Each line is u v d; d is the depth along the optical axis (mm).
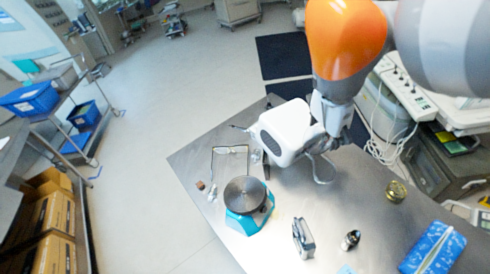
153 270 1415
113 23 4944
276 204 741
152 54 4200
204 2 6217
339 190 731
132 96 3158
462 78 144
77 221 1523
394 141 1756
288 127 638
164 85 3173
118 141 2487
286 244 641
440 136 1215
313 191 749
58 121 3012
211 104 2638
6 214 939
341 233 629
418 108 1026
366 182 729
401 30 173
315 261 587
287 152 614
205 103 2673
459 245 476
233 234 691
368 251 569
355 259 563
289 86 2616
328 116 472
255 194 640
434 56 152
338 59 307
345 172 774
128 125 2667
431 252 512
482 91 145
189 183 856
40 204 1425
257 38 3742
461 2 128
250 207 614
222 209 760
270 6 5177
